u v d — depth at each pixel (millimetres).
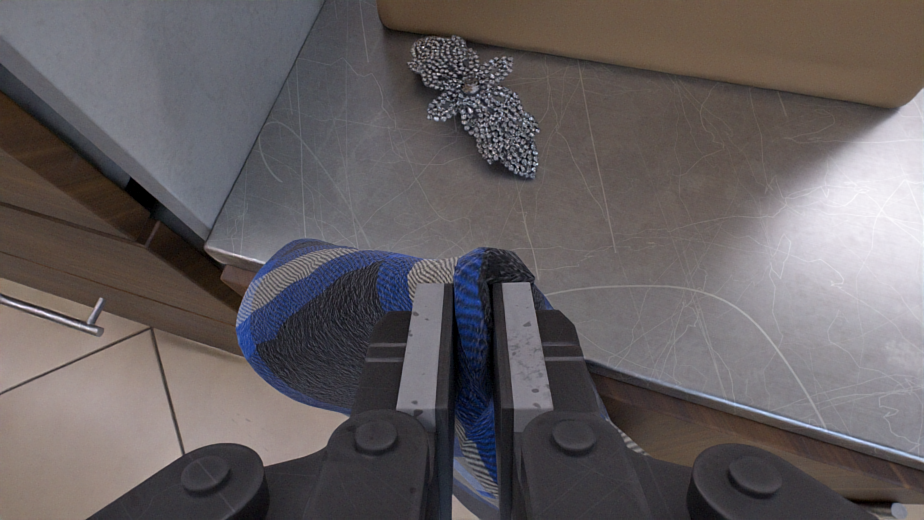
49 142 248
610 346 280
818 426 261
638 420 325
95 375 927
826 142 309
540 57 343
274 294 185
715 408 281
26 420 910
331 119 339
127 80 240
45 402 918
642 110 325
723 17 288
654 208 304
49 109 259
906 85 295
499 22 330
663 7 292
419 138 330
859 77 300
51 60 205
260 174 330
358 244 310
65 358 941
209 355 924
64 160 257
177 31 259
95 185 277
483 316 103
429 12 337
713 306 283
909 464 264
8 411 917
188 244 357
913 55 279
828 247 289
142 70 246
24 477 879
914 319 274
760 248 292
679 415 290
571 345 98
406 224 312
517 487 74
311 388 183
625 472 66
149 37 245
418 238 308
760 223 296
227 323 516
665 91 328
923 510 771
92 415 905
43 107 256
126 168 270
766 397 266
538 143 323
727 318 281
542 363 86
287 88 350
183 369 919
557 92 334
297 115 342
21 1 190
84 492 864
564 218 306
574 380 89
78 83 218
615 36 317
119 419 899
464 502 349
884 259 285
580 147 320
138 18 237
